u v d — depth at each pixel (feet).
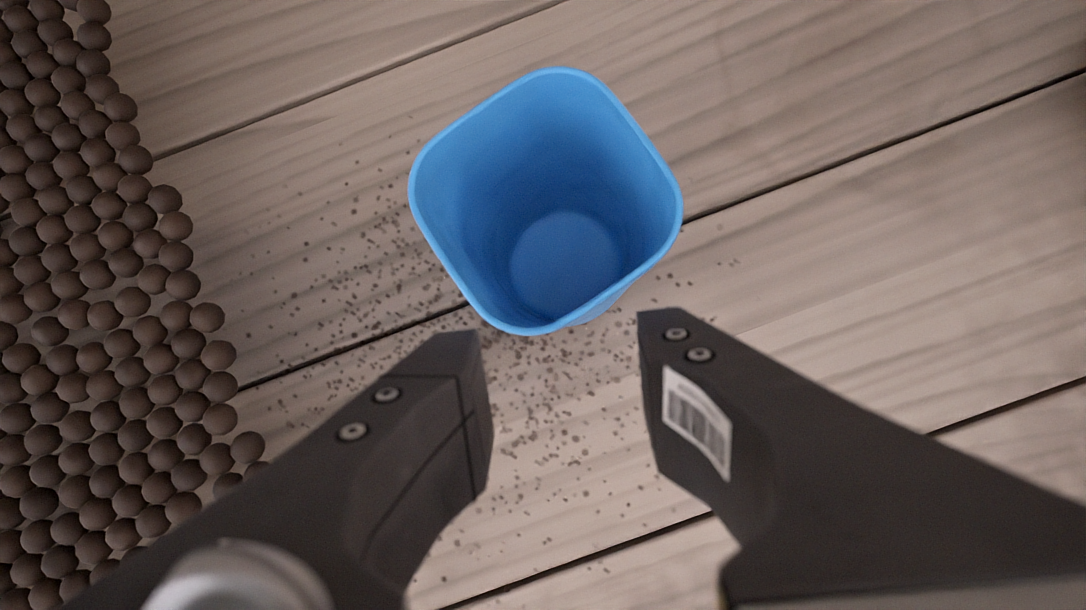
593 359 0.904
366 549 0.305
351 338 0.937
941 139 0.904
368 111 0.981
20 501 0.759
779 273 0.898
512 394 0.907
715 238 0.912
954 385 0.860
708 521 0.863
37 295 0.788
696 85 0.943
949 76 0.914
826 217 0.903
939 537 0.231
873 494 0.255
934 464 0.267
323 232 0.962
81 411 0.777
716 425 0.351
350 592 0.240
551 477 0.888
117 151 1.006
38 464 0.760
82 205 0.807
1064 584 0.210
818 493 0.260
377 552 0.326
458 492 0.404
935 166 0.900
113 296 0.977
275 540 0.272
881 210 0.898
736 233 0.911
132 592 0.253
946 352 0.866
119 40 1.032
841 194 0.906
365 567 0.251
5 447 0.765
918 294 0.879
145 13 1.034
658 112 0.943
